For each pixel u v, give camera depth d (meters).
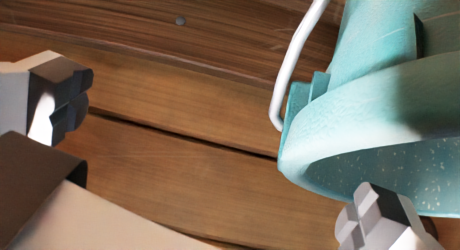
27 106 0.063
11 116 0.060
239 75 0.288
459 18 0.073
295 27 0.308
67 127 0.075
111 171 0.272
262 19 0.304
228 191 0.283
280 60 0.296
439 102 0.060
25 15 0.270
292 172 0.149
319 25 0.313
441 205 0.229
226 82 0.308
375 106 0.077
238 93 0.307
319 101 0.106
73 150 0.271
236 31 0.297
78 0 0.283
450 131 0.060
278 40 0.301
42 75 0.060
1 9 0.268
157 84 0.298
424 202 0.235
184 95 0.299
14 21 0.267
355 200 0.078
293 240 0.280
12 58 0.282
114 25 0.281
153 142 0.284
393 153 0.241
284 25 0.306
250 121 0.302
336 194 0.214
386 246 0.065
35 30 0.270
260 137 0.300
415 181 0.239
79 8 0.281
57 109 0.066
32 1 0.275
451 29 0.074
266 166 0.294
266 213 0.283
